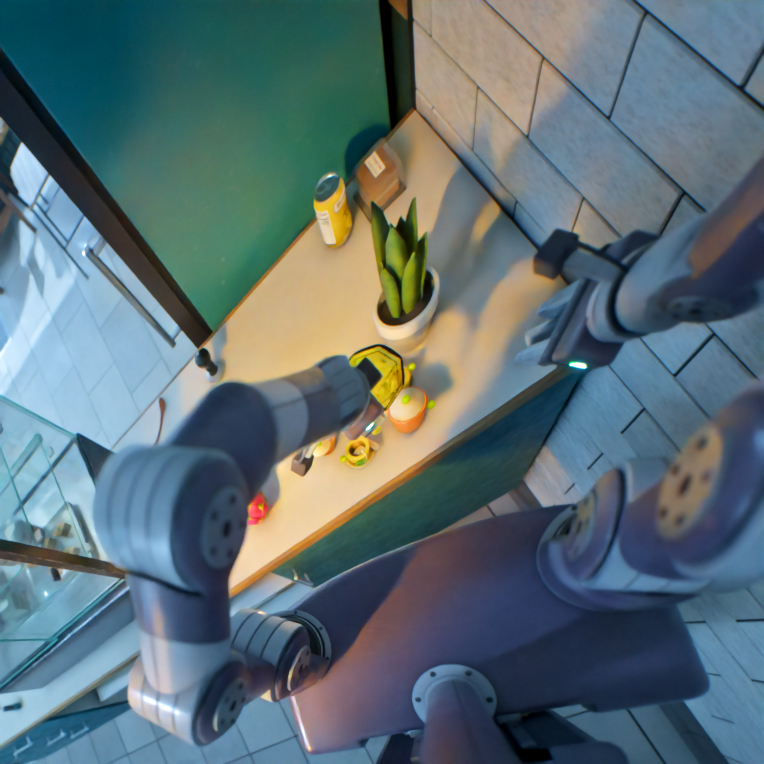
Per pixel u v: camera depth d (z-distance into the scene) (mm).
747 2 347
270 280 989
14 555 706
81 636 1193
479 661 459
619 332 349
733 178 421
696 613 888
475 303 768
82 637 1204
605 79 478
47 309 2841
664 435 694
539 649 429
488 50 597
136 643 1281
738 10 354
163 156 761
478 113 678
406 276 673
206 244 927
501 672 448
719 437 175
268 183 869
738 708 941
